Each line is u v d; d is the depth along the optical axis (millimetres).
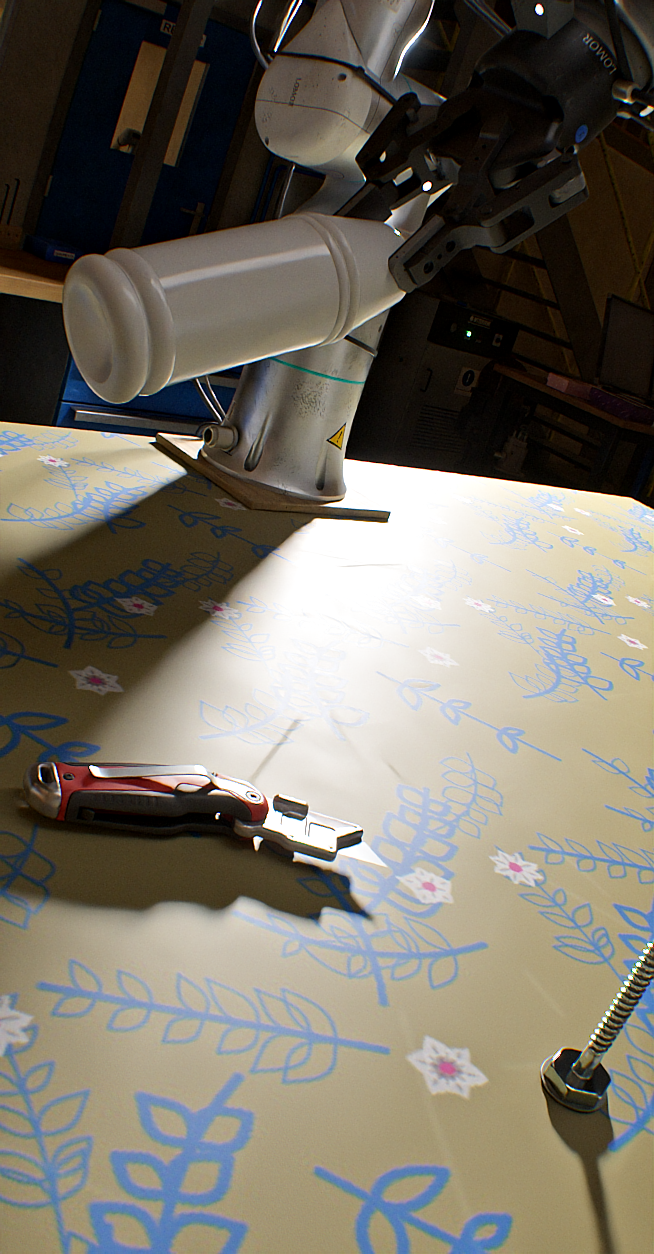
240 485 951
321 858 436
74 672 537
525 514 1295
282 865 437
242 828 433
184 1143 283
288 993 362
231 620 672
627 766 654
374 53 807
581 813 571
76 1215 247
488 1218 287
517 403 5187
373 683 650
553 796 581
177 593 685
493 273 6467
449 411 5642
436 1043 360
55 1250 234
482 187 471
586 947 447
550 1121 336
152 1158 274
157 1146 279
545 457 7677
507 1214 290
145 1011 331
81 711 502
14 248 2474
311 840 439
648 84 500
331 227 454
